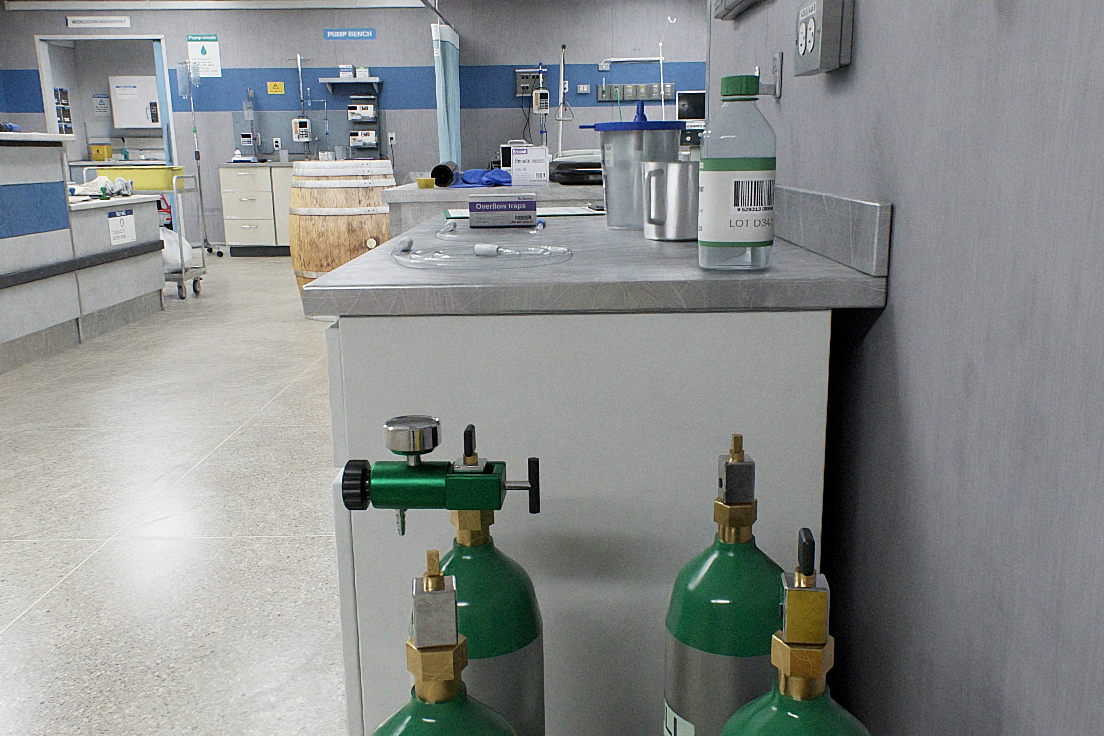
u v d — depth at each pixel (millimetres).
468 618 771
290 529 2746
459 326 979
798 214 1255
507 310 967
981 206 747
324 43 9978
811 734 563
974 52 759
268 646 2101
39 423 3877
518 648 784
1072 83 615
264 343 5422
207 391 4351
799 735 563
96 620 2236
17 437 3691
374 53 9994
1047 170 647
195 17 9936
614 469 1010
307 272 6029
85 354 5194
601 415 998
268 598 2326
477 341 982
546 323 978
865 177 1030
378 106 10106
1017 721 702
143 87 13034
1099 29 585
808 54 1120
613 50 9969
